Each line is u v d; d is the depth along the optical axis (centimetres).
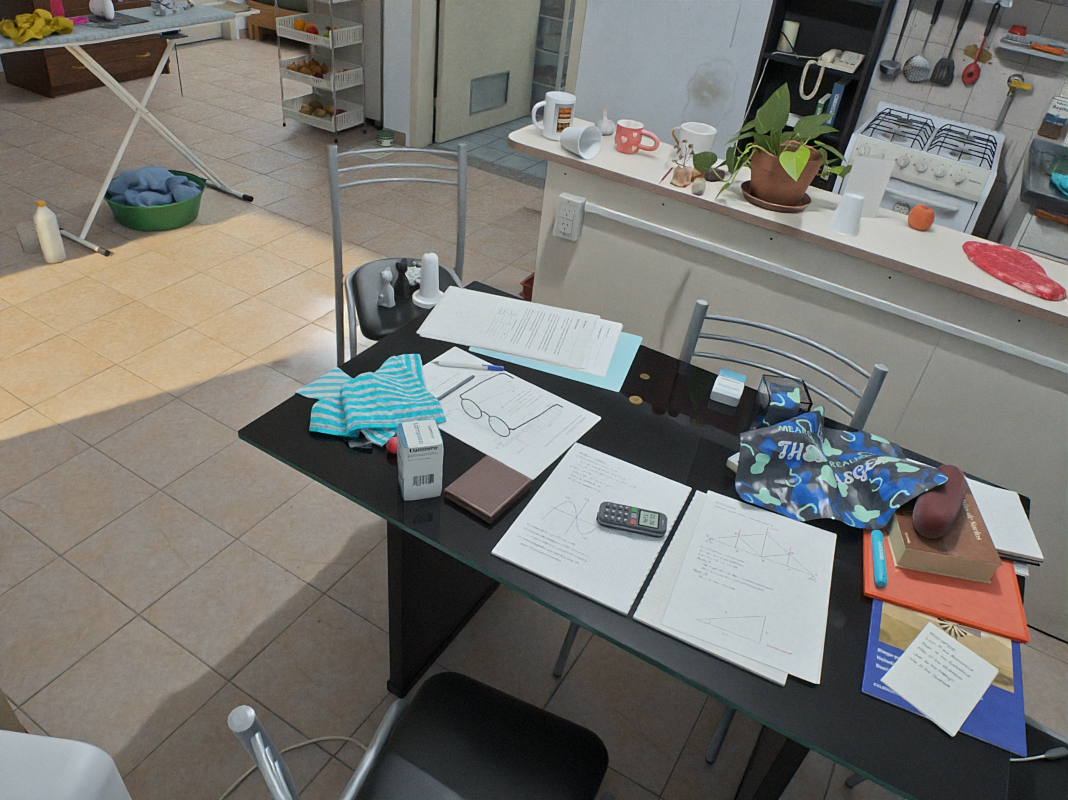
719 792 161.8
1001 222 305.3
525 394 142.9
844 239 184.4
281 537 206.0
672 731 172.4
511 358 152.4
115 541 198.4
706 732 173.0
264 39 642.5
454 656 182.4
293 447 126.5
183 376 257.8
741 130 184.5
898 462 128.4
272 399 253.1
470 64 461.5
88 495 210.1
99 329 274.7
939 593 112.2
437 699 122.6
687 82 358.7
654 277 216.1
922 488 118.2
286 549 202.9
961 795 89.1
